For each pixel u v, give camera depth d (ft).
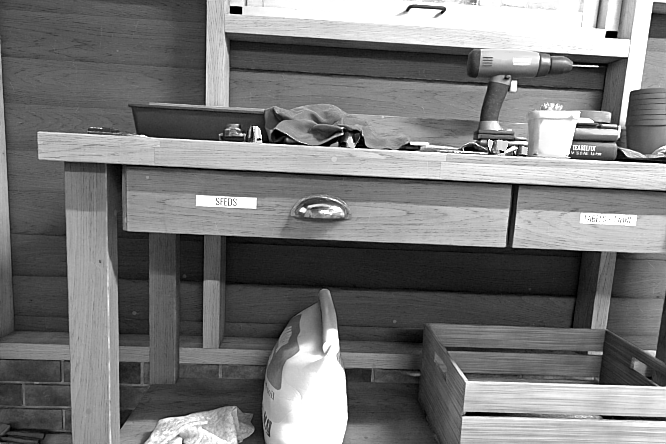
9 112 4.491
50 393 4.576
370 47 4.461
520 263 4.940
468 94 4.661
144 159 2.507
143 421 3.753
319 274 4.878
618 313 5.080
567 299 5.018
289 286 4.857
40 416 4.608
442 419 3.550
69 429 4.637
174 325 4.281
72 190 2.671
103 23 4.412
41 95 4.501
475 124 4.305
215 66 4.204
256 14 4.341
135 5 4.419
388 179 2.671
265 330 4.920
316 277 4.884
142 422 3.739
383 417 3.985
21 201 4.617
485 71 3.789
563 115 2.794
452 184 2.691
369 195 2.679
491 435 3.157
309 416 3.194
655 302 5.067
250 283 4.870
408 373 4.716
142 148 2.498
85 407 2.862
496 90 3.817
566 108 4.732
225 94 4.351
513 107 4.708
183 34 4.461
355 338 4.983
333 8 4.488
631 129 4.020
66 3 4.392
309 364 3.028
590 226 2.765
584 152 3.019
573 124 2.801
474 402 3.117
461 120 4.295
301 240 4.823
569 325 5.089
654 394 3.167
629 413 3.179
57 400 4.590
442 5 4.529
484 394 3.111
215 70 4.209
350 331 4.962
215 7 4.132
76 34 4.424
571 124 2.800
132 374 4.586
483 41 4.277
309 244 4.836
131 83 4.509
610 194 2.742
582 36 4.503
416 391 4.461
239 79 4.540
